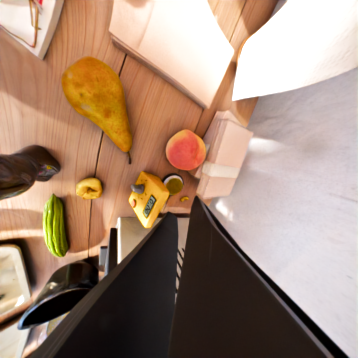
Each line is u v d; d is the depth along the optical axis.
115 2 0.110
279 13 0.150
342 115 0.207
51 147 0.151
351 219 0.177
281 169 0.294
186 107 0.221
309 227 0.221
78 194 0.183
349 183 0.185
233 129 0.202
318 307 0.197
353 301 0.177
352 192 0.181
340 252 0.184
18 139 0.128
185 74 0.179
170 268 0.057
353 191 0.180
